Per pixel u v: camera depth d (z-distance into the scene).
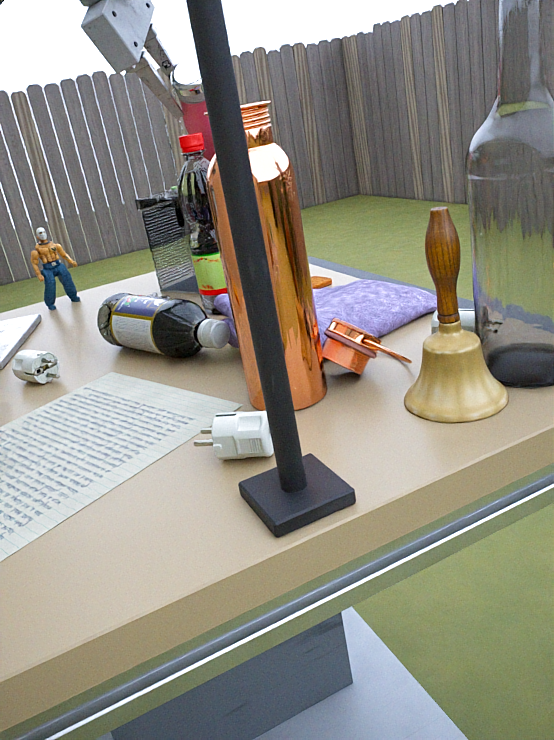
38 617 0.370
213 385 0.637
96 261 6.122
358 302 0.705
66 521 0.457
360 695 1.009
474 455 0.445
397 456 0.460
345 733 0.955
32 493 0.501
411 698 0.989
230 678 0.917
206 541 0.408
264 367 0.387
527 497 0.491
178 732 0.904
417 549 0.458
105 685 0.372
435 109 5.583
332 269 0.982
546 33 4.356
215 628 0.395
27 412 0.657
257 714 0.960
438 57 5.355
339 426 0.516
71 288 1.049
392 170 6.427
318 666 0.987
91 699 0.371
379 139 6.464
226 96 0.329
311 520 0.404
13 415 0.656
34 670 0.338
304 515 0.401
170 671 0.396
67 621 0.362
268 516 0.401
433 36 5.332
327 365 0.634
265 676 0.946
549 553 1.550
